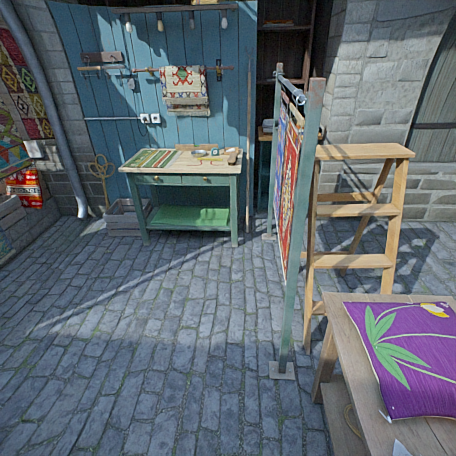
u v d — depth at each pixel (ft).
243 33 6.922
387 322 2.863
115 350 5.509
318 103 2.601
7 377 5.138
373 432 2.287
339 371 5.035
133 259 7.986
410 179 8.575
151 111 8.075
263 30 9.385
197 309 6.330
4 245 7.707
